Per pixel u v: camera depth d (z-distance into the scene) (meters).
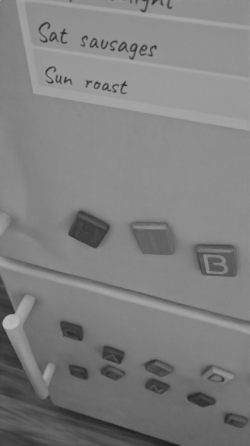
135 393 0.708
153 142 0.277
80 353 0.634
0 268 0.488
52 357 0.688
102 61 0.240
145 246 0.357
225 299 0.400
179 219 0.329
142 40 0.224
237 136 0.254
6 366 1.056
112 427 0.964
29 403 0.994
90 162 0.309
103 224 0.355
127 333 0.527
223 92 0.234
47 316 0.559
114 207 0.341
